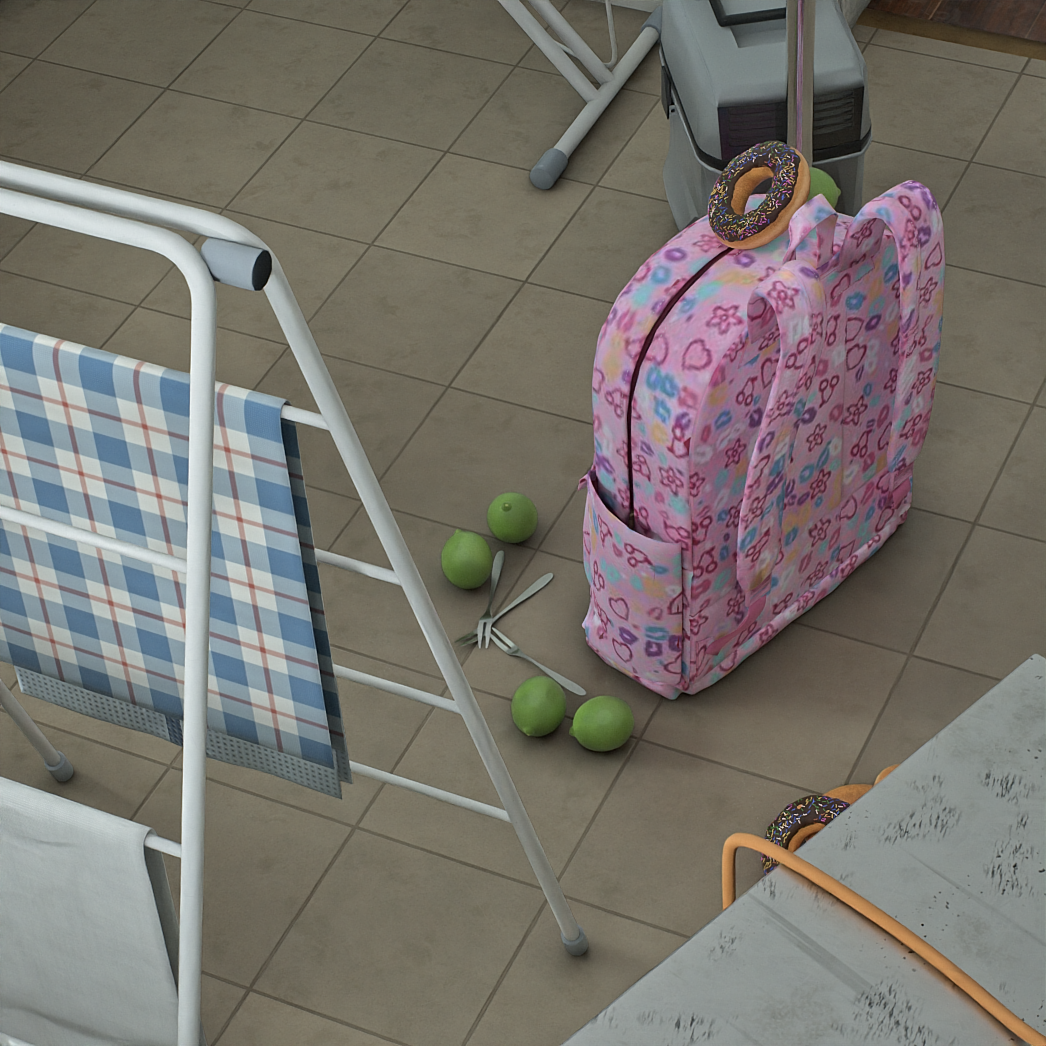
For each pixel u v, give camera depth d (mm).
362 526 2754
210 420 1473
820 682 2551
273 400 1616
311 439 2860
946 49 3337
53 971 1765
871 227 2331
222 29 3476
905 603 2622
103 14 3522
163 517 1729
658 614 2457
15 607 1874
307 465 2830
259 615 1753
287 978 2330
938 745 1241
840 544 2601
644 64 3354
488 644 2616
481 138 3257
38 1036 1837
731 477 2382
